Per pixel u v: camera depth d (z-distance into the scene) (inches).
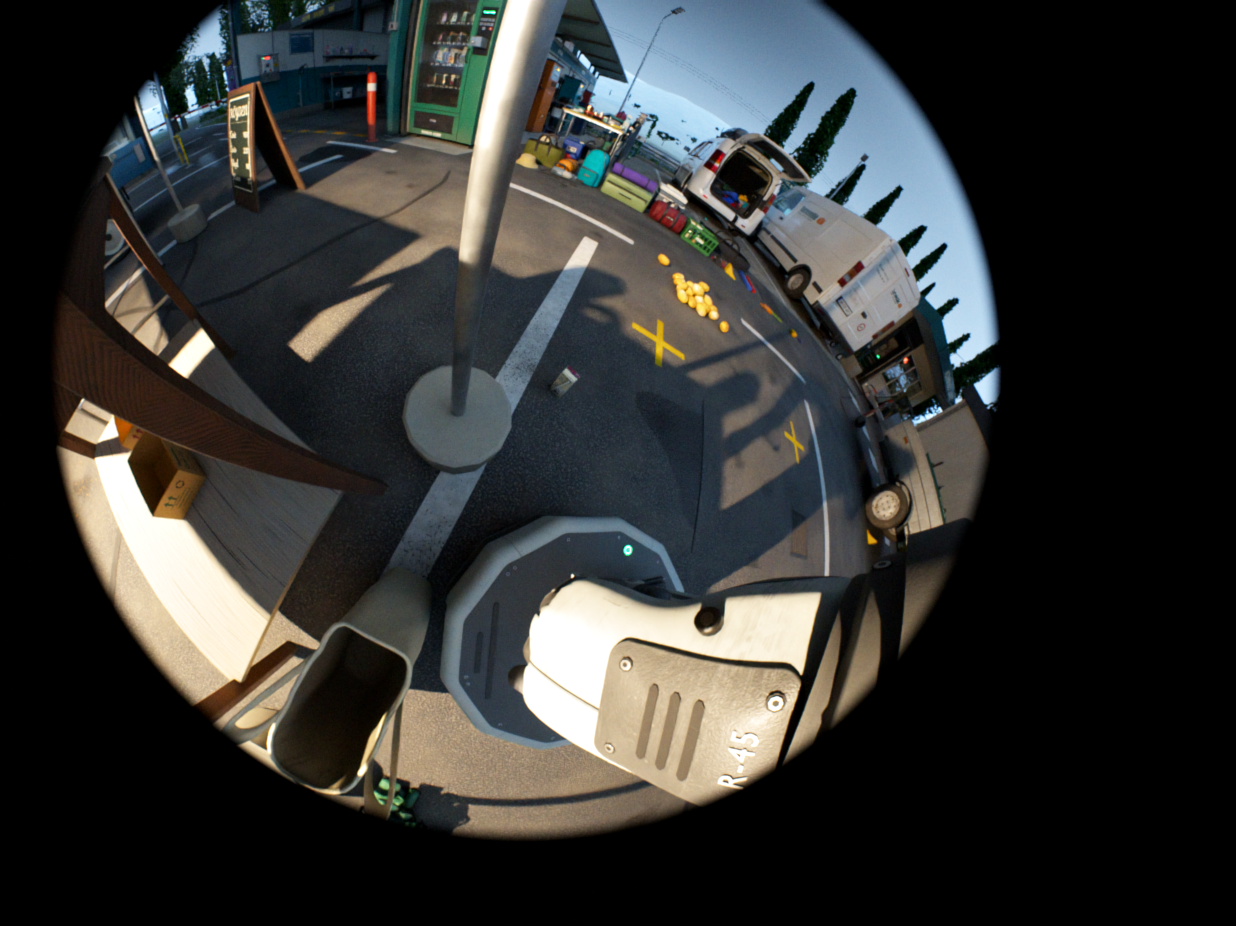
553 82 118.12
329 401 24.05
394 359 29.10
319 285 31.26
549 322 39.26
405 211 46.62
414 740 7.39
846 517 37.64
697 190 143.88
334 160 57.17
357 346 28.44
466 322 10.95
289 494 12.23
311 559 15.45
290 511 11.69
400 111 76.72
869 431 95.77
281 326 26.17
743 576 24.15
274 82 68.14
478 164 5.43
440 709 10.52
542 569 13.92
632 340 42.92
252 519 10.16
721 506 29.93
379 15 87.36
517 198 62.75
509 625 11.37
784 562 26.35
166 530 5.78
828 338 135.48
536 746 5.90
